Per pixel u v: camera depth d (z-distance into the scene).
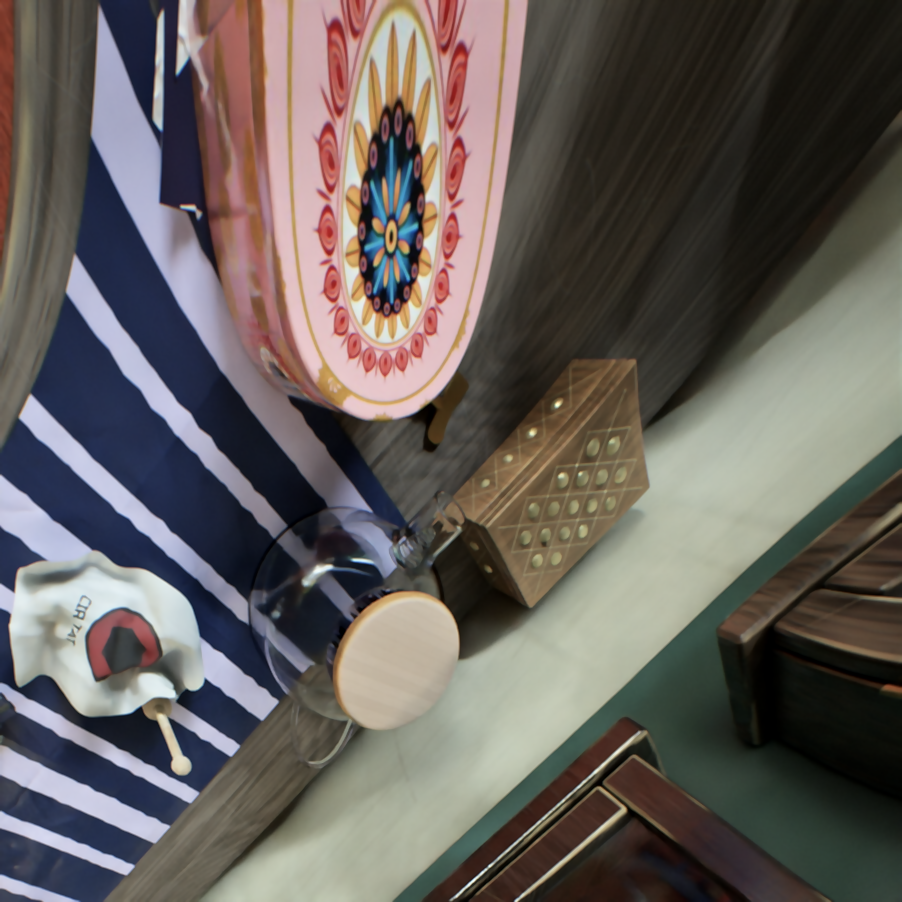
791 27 0.392
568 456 0.392
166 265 0.302
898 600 0.236
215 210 0.291
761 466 0.420
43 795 0.454
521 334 0.387
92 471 0.332
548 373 0.409
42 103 0.281
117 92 0.285
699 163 0.395
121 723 0.443
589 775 0.285
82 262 0.294
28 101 0.280
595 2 0.344
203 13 0.270
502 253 0.361
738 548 0.405
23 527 0.335
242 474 0.367
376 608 0.335
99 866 0.523
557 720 0.446
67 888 0.523
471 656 0.524
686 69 0.373
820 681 0.260
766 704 0.306
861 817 0.299
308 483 0.388
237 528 0.387
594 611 0.461
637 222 0.391
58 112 0.282
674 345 0.442
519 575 0.441
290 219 0.244
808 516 0.374
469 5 0.251
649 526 0.457
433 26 0.248
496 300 0.370
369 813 0.531
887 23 0.417
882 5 0.412
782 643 0.261
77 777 0.457
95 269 0.295
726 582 0.402
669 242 0.406
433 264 0.270
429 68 0.250
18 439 0.312
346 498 0.405
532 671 0.477
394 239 0.260
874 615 0.237
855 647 0.236
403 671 0.370
